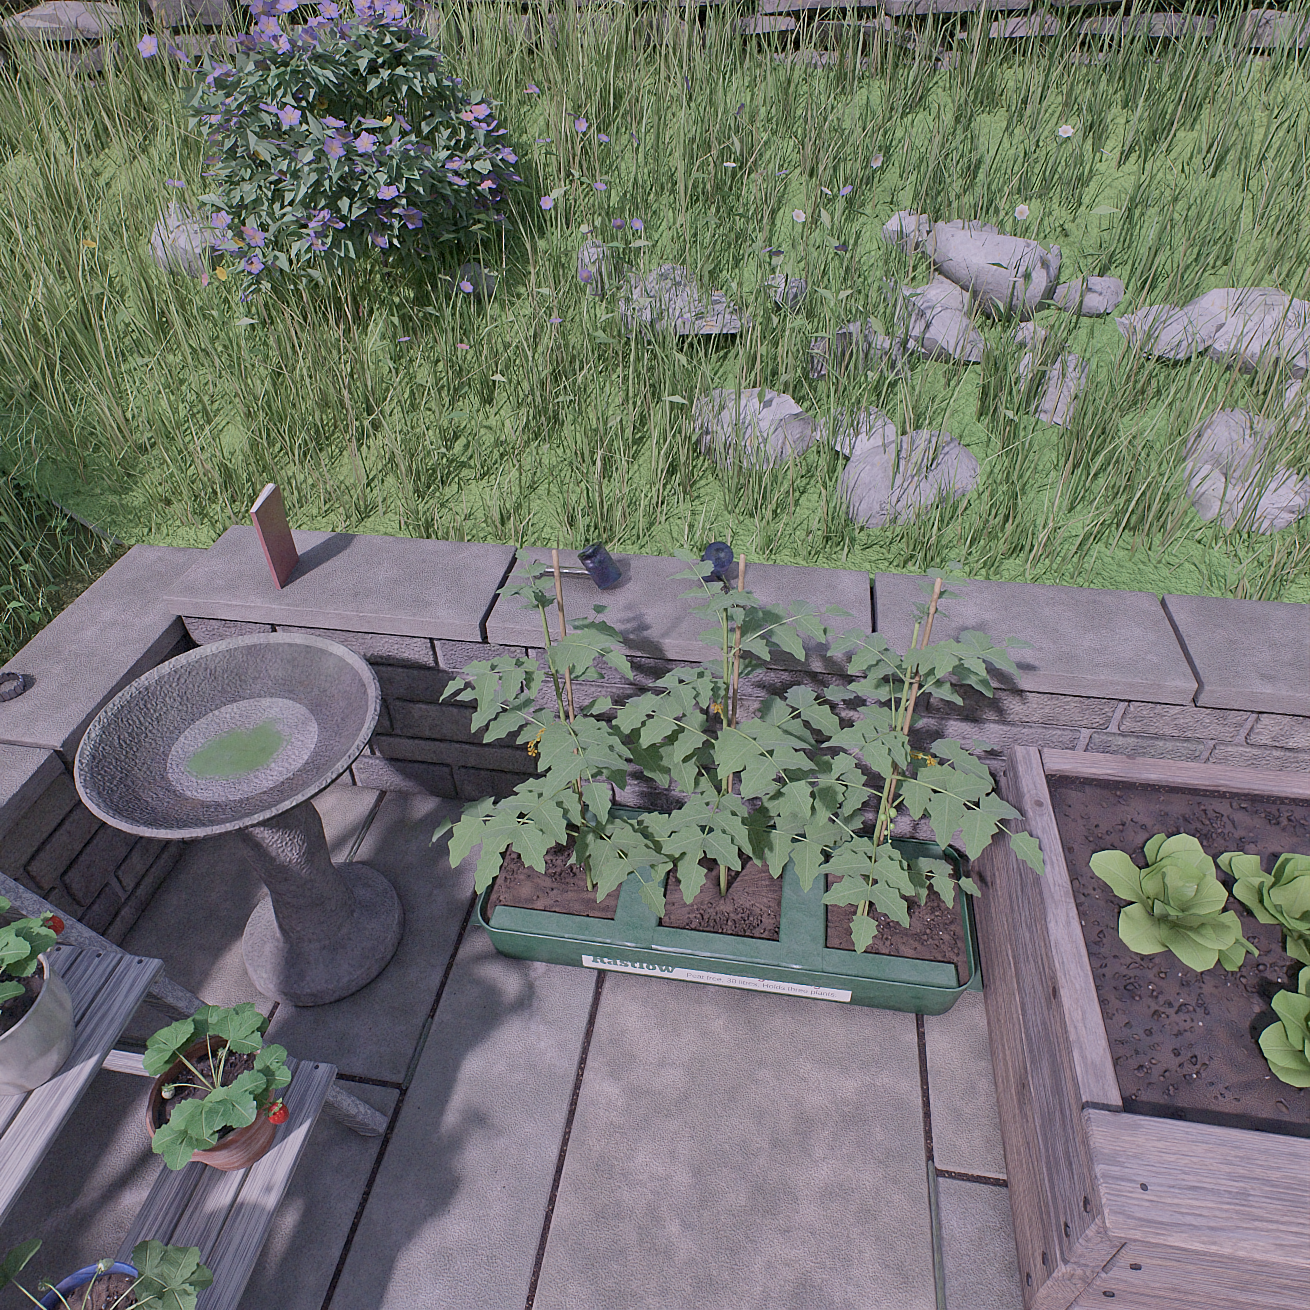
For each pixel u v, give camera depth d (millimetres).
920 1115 1520
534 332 2231
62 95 2398
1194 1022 1259
